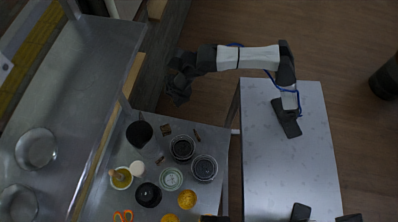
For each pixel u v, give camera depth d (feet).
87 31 1.730
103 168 3.065
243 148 3.253
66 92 1.501
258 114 3.482
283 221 2.853
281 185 3.045
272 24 8.101
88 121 1.417
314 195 2.992
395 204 5.542
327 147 3.279
